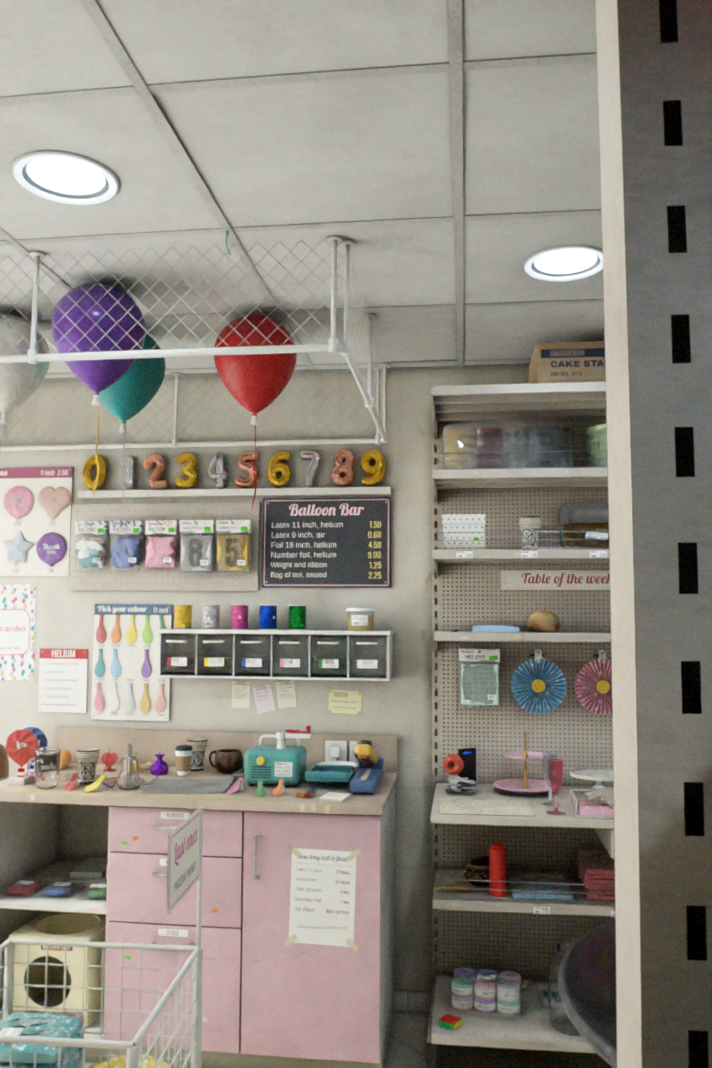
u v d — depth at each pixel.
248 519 3.423
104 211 2.101
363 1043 2.640
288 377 2.797
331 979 2.670
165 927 2.747
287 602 3.392
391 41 1.473
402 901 3.233
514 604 3.286
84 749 3.030
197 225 2.178
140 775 3.157
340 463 3.379
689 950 0.399
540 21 1.418
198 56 1.514
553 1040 2.629
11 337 2.702
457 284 2.548
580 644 3.175
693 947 0.398
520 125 1.727
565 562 3.209
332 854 2.705
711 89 0.374
